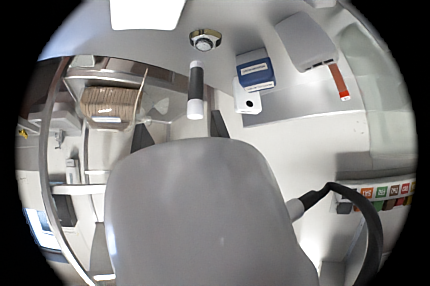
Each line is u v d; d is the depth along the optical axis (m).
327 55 0.056
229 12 0.082
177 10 0.063
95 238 0.257
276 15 0.073
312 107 0.229
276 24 0.089
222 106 0.506
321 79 0.192
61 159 0.363
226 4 0.069
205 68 0.218
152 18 0.065
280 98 0.294
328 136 0.222
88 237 0.418
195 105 0.187
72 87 0.151
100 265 0.139
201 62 0.194
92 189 0.179
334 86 0.171
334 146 0.209
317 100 0.216
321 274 0.116
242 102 0.244
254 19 0.090
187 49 0.156
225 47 0.157
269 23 0.092
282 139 0.325
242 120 0.398
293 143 0.300
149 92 0.368
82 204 0.469
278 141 0.334
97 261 0.147
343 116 0.182
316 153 0.249
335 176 0.202
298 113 0.260
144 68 0.876
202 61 0.194
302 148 0.280
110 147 0.712
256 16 0.084
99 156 0.639
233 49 0.161
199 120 0.632
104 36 0.063
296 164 0.293
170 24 0.083
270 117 0.322
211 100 0.450
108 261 0.180
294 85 0.255
